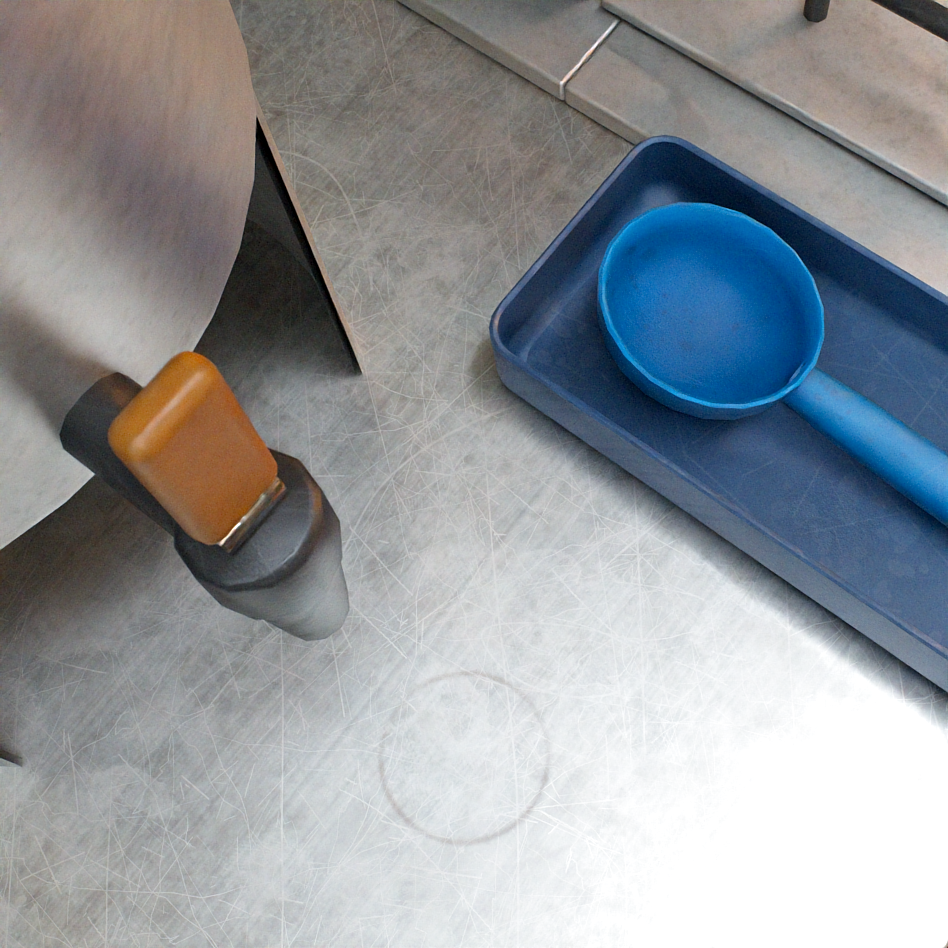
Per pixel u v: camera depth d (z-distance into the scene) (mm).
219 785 492
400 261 561
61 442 318
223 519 268
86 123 271
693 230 516
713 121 557
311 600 301
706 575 503
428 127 582
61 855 488
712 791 476
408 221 567
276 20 609
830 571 464
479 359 542
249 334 555
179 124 308
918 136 537
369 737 493
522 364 501
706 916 462
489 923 467
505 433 530
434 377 541
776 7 564
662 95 563
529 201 565
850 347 526
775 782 475
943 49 550
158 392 235
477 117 582
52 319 289
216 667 507
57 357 298
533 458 525
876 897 459
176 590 519
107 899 481
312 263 486
